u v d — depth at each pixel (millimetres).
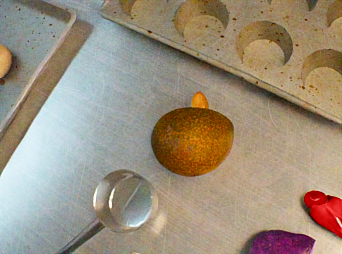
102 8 533
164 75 519
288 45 478
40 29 583
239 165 462
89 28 567
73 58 555
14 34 591
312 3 500
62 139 516
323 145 450
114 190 476
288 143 460
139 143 494
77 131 515
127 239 457
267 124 472
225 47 479
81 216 477
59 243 470
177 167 411
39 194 496
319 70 479
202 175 467
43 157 512
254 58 501
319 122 460
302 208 432
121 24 520
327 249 411
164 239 450
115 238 460
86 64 547
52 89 544
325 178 438
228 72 504
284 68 456
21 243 479
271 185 447
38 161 512
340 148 445
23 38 584
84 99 529
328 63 472
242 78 465
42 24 586
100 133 508
